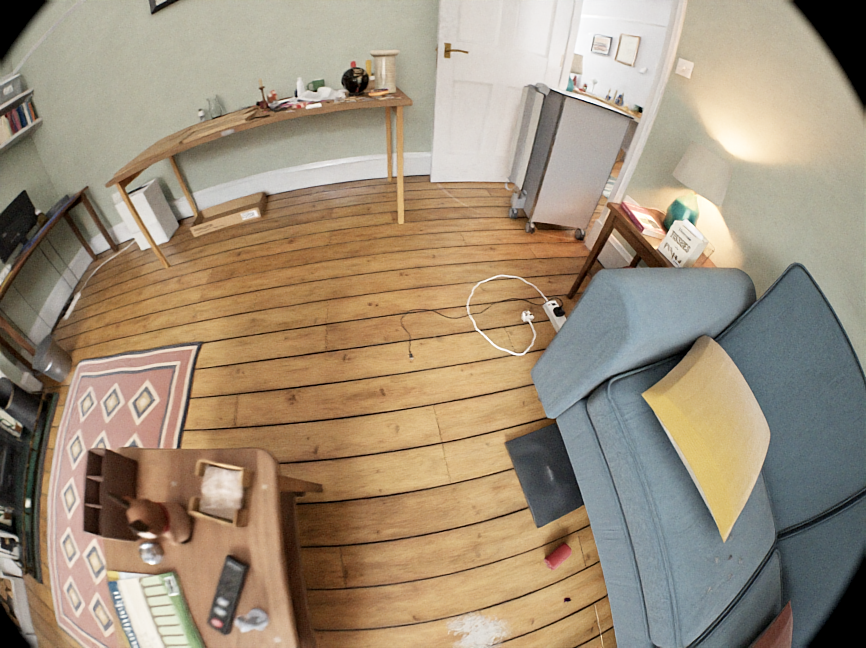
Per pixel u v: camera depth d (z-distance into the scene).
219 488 0.413
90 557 0.417
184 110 1.170
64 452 0.649
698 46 0.394
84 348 1.040
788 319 0.363
